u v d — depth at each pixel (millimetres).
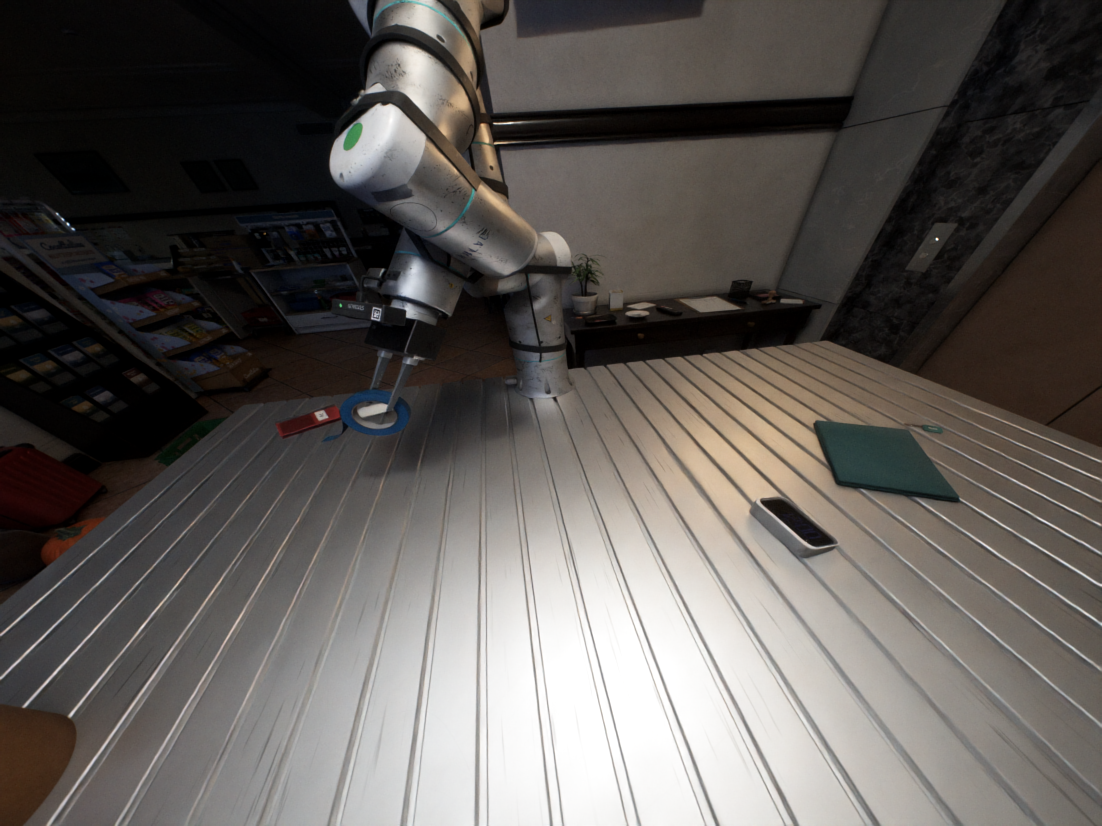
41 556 1252
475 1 372
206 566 487
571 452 657
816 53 1269
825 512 502
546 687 341
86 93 4429
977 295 1272
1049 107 981
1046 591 395
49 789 298
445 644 381
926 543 457
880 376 837
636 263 1734
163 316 2282
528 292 650
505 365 2958
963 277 1226
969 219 1190
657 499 543
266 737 321
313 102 4733
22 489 1484
